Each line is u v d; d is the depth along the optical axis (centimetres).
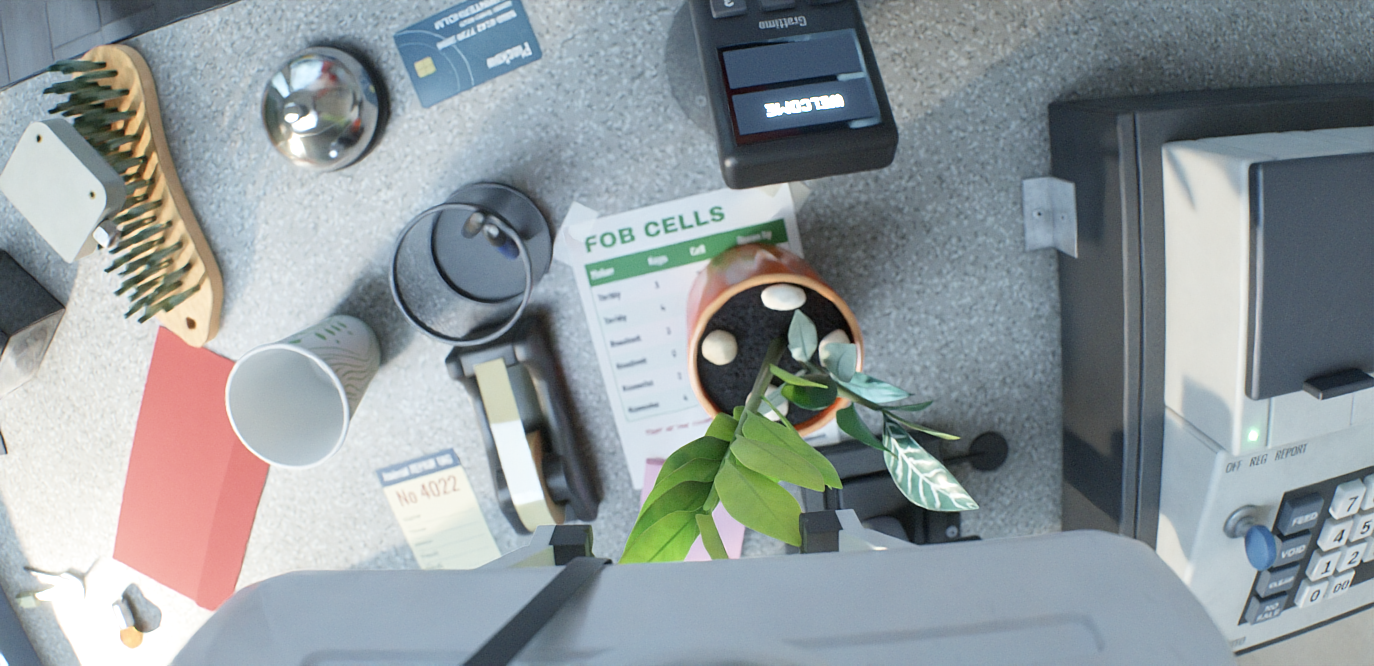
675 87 54.6
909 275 59.3
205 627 15.0
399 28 53.1
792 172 39.7
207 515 63.2
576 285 58.8
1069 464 62.2
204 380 59.8
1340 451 45.9
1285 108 45.8
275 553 64.5
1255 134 45.9
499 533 64.4
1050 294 60.1
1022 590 16.2
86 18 133.2
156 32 52.1
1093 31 54.4
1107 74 55.3
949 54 54.8
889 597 16.4
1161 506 53.2
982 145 56.7
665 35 54.0
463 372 54.7
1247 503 47.3
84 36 134.2
